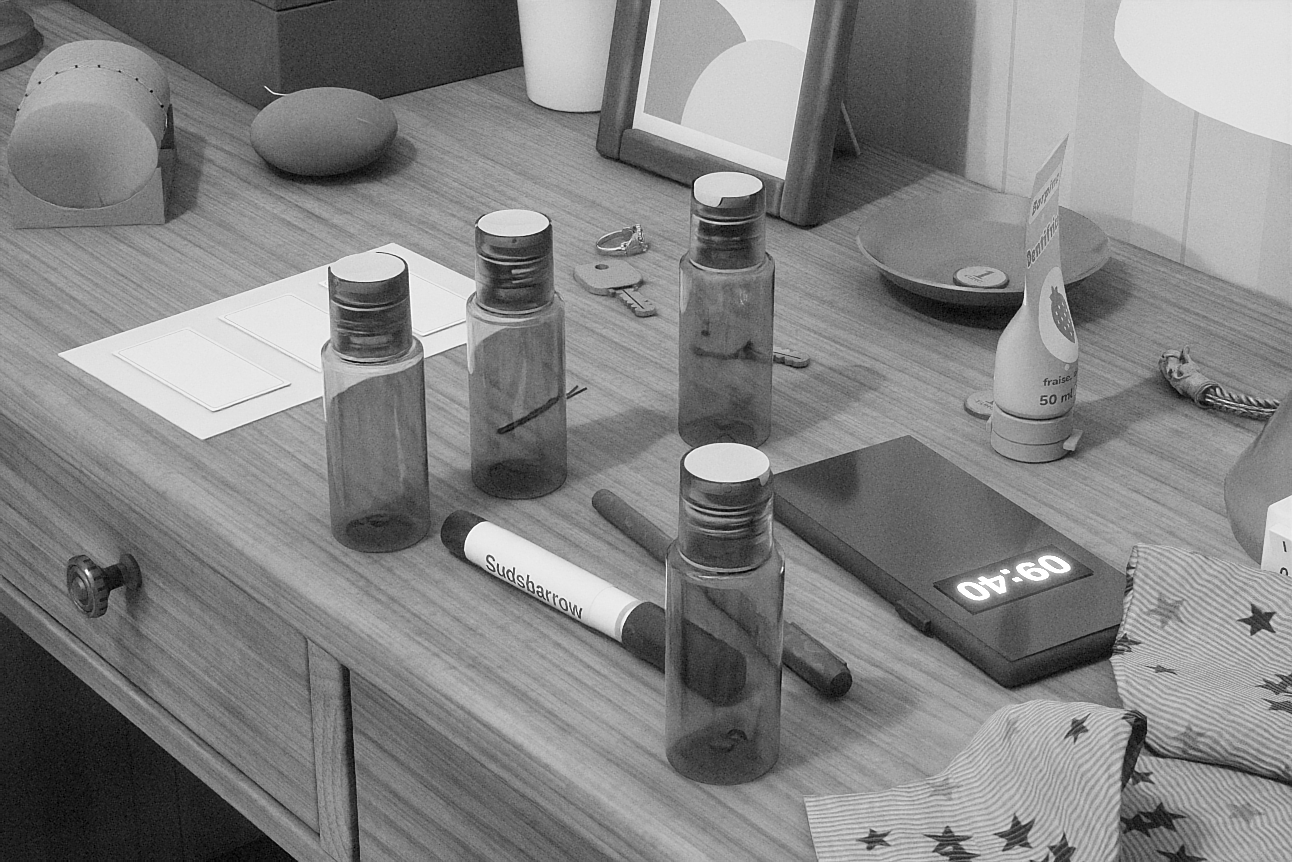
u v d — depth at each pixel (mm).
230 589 1019
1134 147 1169
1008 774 776
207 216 1190
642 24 1226
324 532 934
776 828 778
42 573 1158
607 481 968
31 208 1173
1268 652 843
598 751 813
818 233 1173
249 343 1070
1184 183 1152
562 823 814
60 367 1052
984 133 1238
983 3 1214
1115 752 730
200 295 1114
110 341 1072
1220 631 851
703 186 956
